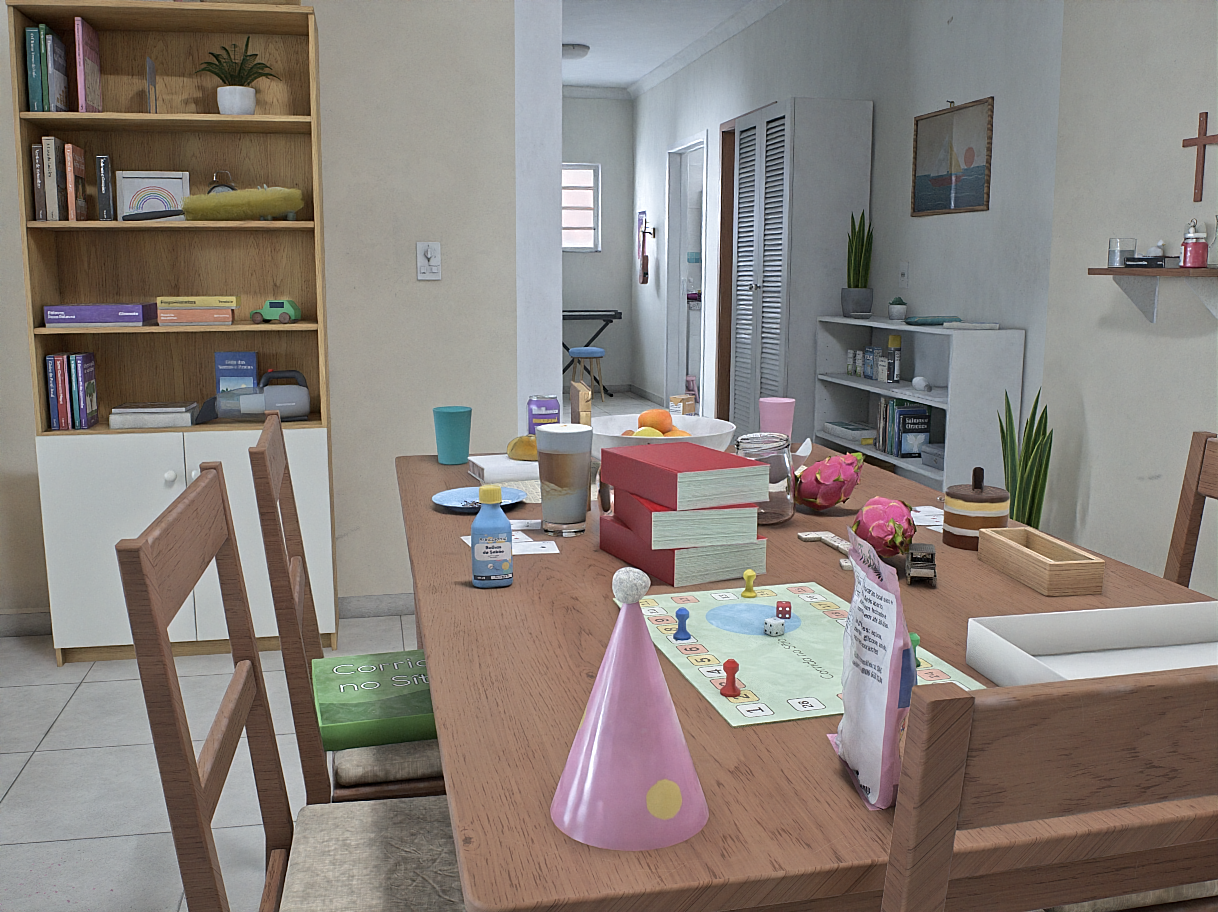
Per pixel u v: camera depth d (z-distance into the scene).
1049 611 1.172
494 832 0.708
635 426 2.051
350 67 3.251
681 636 1.077
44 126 2.989
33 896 1.917
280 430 1.756
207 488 1.197
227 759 1.100
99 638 3.057
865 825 0.716
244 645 1.309
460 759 0.815
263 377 3.147
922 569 1.260
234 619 1.301
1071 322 3.751
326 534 3.146
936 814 0.595
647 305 9.483
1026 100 3.952
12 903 1.893
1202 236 2.923
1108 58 3.493
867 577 0.759
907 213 4.878
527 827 0.715
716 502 1.283
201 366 3.283
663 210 8.873
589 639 1.085
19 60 2.811
